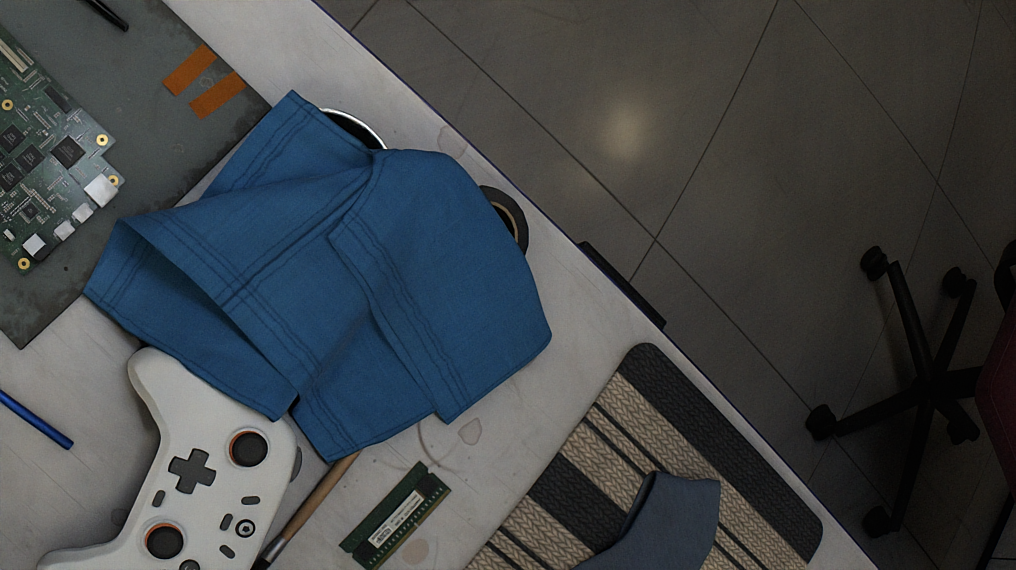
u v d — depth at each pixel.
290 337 0.461
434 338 0.487
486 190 0.516
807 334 1.189
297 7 0.573
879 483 1.070
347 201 0.471
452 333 0.487
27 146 0.537
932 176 1.278
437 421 0.485
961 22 1.395
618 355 0.494
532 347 0.483
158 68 0.556
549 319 0.505
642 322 0.501
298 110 0.498
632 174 1.298
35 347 0.503
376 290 0.472
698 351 1.193
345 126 0.514
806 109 1.332
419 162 0.483
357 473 0.476
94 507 0.470
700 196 1.283
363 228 0.468
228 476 0.437
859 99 1.336
